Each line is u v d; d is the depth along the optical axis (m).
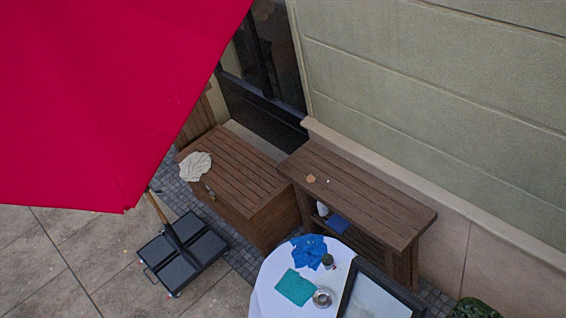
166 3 2.153
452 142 2.222
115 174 1.525
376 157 2.763
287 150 4.331
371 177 2.772
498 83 1.821
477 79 1.885
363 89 2.493
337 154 3.095
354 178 2.792
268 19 4.992
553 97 1.681
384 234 2.476
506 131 1.936
